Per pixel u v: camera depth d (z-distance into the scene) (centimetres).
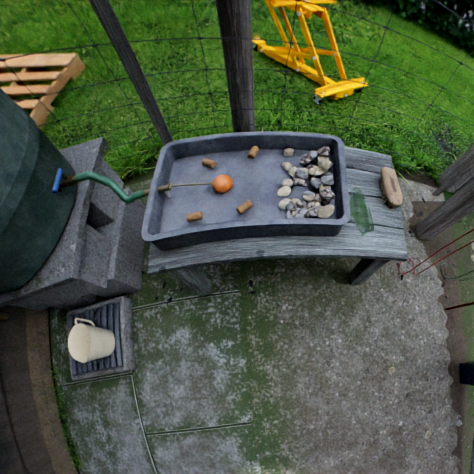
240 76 31.5
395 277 110.7
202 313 83.4
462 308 126.6
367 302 107.2
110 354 63.1
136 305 71.4
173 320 79.0
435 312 120.4
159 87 44.1
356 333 106.9
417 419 122.8
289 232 53.8
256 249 53.7
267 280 91.3
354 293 104.7
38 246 19.8
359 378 109.5
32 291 23.8
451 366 127.1
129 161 51.1
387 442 118.0
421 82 100.1
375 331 109.9
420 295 116.4
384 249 65.6
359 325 107.0
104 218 42.0
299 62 63.9
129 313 68.8
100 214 39.1
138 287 68.7
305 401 102.1
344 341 105.4
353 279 96.6
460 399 132.0
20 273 18.6
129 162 50.3
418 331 117.8
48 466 43.2
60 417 55.7
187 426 84.9
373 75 87.0
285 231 52.8
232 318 88.1
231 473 93.2
